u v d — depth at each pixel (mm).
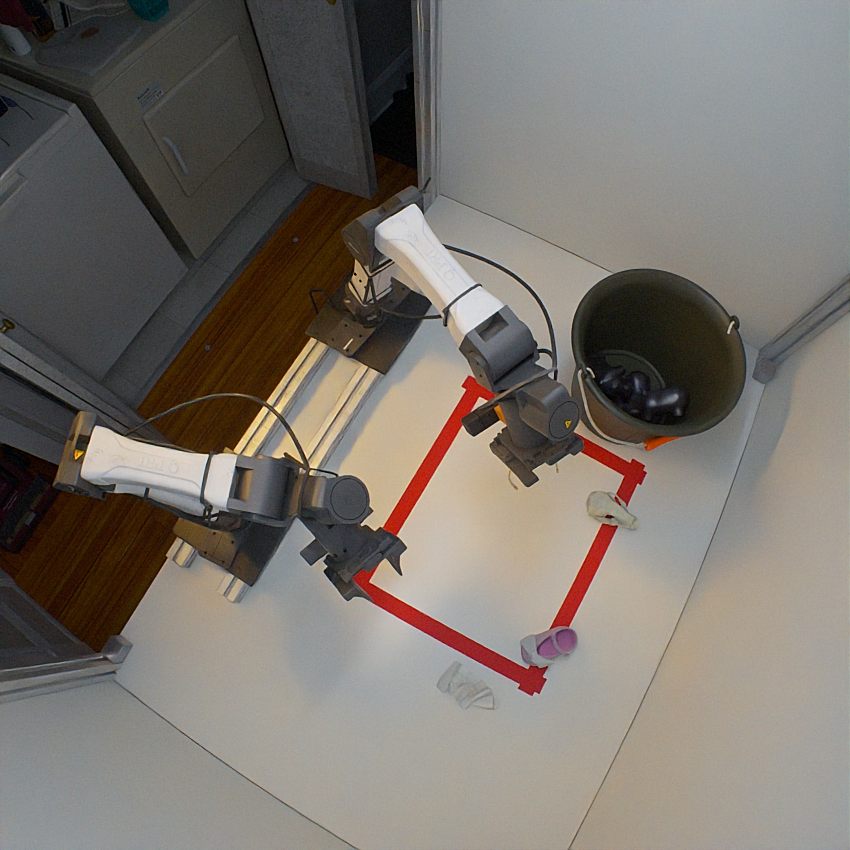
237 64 1758
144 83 1507
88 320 1803
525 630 962
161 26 1453
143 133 1609
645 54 731
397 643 955
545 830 842
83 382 1479
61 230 1520
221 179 2064
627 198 1002
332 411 1061
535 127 967
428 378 1128
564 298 1193
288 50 1697
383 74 2356
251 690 923
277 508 640
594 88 829
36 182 1364
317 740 895
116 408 1523
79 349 1827
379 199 2329
